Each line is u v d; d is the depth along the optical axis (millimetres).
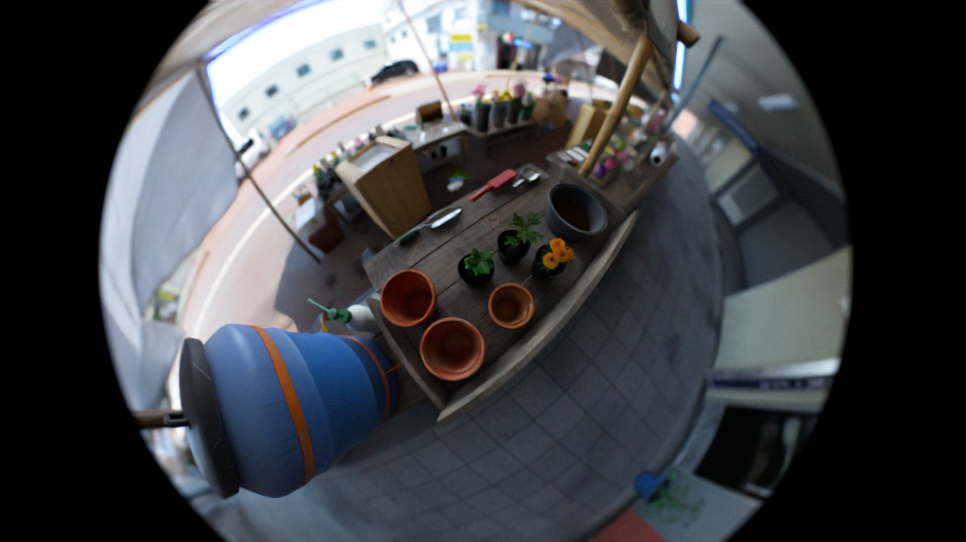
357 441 232
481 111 1500
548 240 605
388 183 976
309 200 1221
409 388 505
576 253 585
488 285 540
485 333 482
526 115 1895
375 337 579
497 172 1929
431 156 1810
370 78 5732
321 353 278
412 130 1551
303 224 1103
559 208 619
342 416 210
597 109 1469
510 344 469
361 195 866
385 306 396
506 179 662
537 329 419
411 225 1455
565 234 557
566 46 1973
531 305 415
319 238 1314
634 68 170
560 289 533
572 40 1738
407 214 1324
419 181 1196
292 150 3062
